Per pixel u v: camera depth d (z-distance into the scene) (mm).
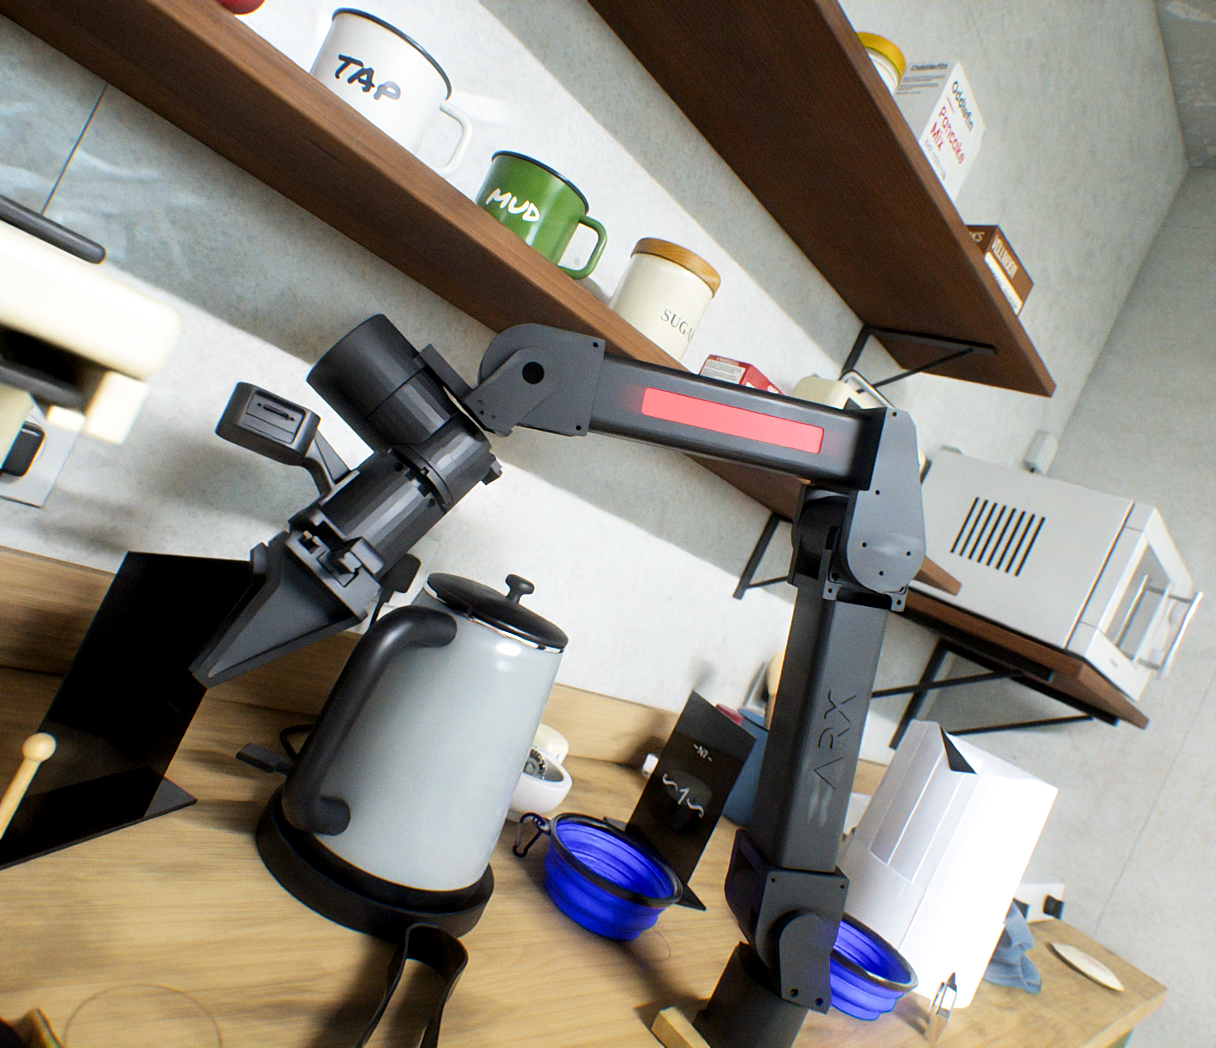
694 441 504
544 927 637
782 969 526
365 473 461
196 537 714
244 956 455
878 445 510
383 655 495
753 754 1167
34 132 562
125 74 531
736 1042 544
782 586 1342
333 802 526
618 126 866
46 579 633
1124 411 1848
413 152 566
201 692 566
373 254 739
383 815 536
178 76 477
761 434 513
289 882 529
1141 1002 1262
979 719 1833
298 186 611
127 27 432
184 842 528
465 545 903
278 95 428
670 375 498
